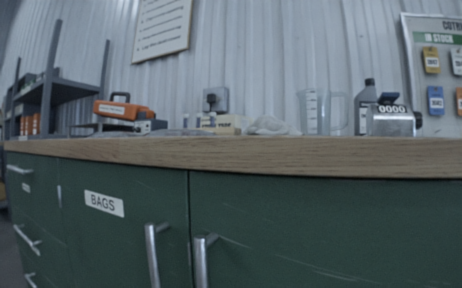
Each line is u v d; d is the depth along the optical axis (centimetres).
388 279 17.5
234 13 91.3
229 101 91.4
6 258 98.5
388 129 25.7
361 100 59.1
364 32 73.1
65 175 37.1
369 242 18.4
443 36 58.2
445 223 15.6
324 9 77.7
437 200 16.0
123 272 30.9
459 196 15.1
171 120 104.8
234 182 23.3
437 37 59.2
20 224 54.7
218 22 95.4
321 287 19.9
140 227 28.7
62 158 37.6
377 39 71.4
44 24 181.5
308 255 20.5
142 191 28.3
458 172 14.4
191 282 25.8
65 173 37.1
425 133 62.9
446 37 57.7
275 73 86.4
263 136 21.0
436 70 58.8
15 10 271.3
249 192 22.7
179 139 24.4
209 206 24.5
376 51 71.3
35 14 205.5
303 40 81.9
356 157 17.9
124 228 30.1
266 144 20.8
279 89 85.9
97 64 127.3
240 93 91.8
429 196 16.3
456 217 15.1
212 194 24.3
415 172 16.0
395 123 25.3
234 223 23.4
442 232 15.6
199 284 20.7
